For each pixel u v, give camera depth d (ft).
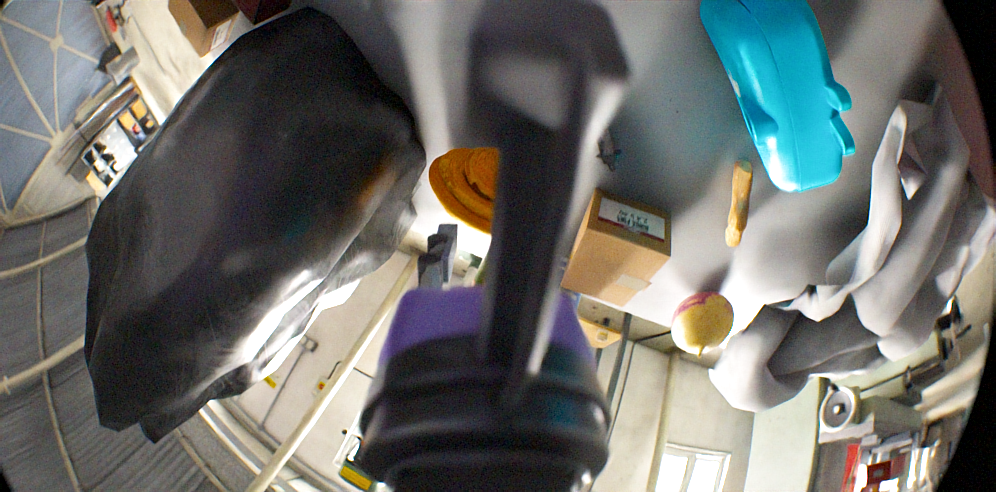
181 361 0.428
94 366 0.257
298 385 6.473
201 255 0.471
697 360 6.664
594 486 5.240
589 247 0.877
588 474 0.188
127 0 2.899
